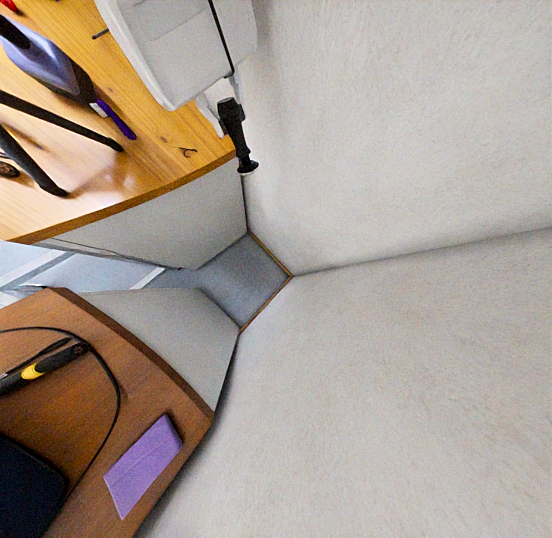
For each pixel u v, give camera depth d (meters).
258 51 0.310
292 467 0.208
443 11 0.181
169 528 0.312
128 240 0.493
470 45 0.181
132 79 0.451
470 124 0.203
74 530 0.318
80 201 0.372
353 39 0.223
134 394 0.350
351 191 0.332
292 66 0.282
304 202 0.458
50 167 0.374
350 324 0.292
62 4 0.444
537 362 0.146
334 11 0.224
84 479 0.325
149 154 0.425
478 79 0.187
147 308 0.497
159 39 0.211
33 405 0.325
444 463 0.138
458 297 0.212
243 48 0.260
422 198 0.267
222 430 0.374
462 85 0.193
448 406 0.153
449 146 0.220
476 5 0.172
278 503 0.199
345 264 0.535
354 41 0.223
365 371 0.213
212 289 1.059
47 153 0.378
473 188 0.232
